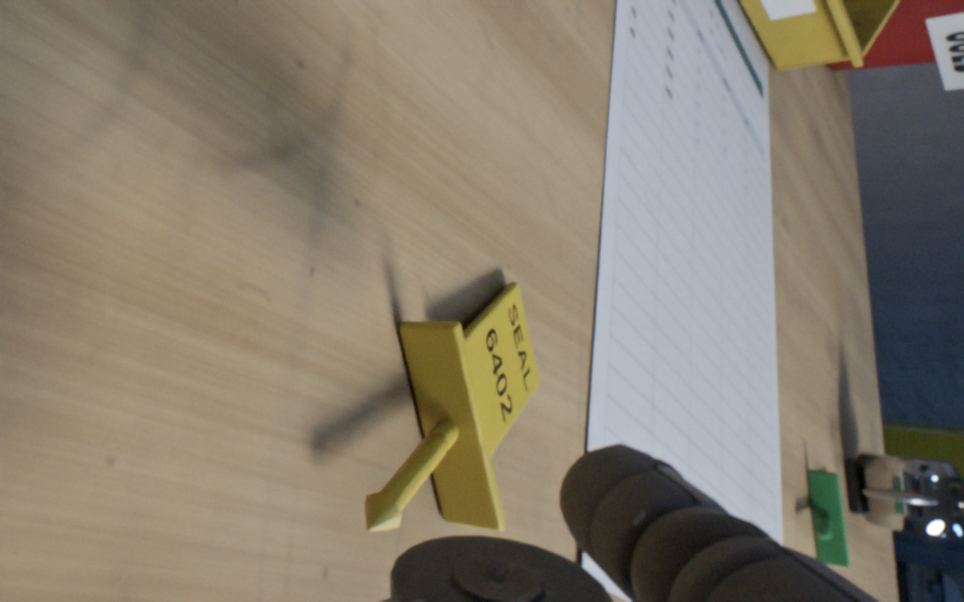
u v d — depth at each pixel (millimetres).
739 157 370
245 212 133
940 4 516
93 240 111
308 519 135
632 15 286
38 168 106
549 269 213
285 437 133
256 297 133
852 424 488
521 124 212
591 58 254
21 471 99
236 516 124
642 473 114
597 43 260
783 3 397
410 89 175
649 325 260
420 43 180
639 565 102
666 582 98
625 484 113
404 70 174
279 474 131
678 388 272
